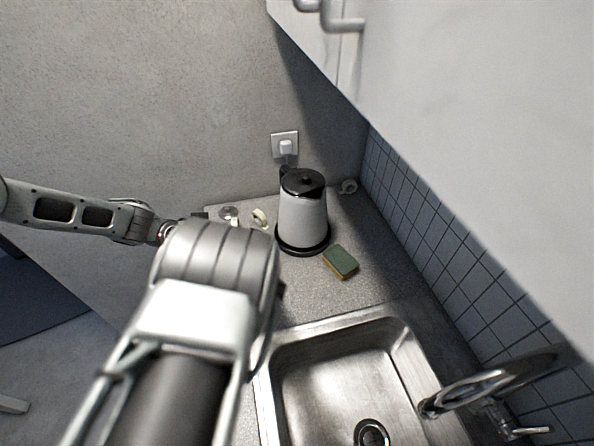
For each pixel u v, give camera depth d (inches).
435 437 24.79
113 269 42.23
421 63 6.73
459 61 5.65
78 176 30.67
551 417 18.71
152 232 23.41
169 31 23.81
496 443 20.44
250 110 30.47
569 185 4.15
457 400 12.24
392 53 7.78
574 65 3.83
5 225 32.52
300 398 28.14
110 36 23.04
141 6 22.24
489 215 5.64
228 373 7.15
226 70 27.08
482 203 5.75
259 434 20.67
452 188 6.50
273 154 34.82
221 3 23.40
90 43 23.02
